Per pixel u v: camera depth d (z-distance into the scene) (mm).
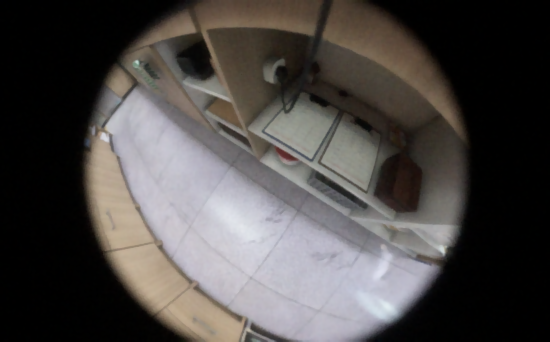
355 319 490
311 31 85
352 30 65
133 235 499
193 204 815
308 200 819
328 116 470
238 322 459
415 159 354
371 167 401
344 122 461
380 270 620
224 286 630
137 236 524
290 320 536
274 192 840
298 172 776
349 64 396
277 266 686
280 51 328
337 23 66
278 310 571
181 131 1024
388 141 441
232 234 755
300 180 761
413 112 353
